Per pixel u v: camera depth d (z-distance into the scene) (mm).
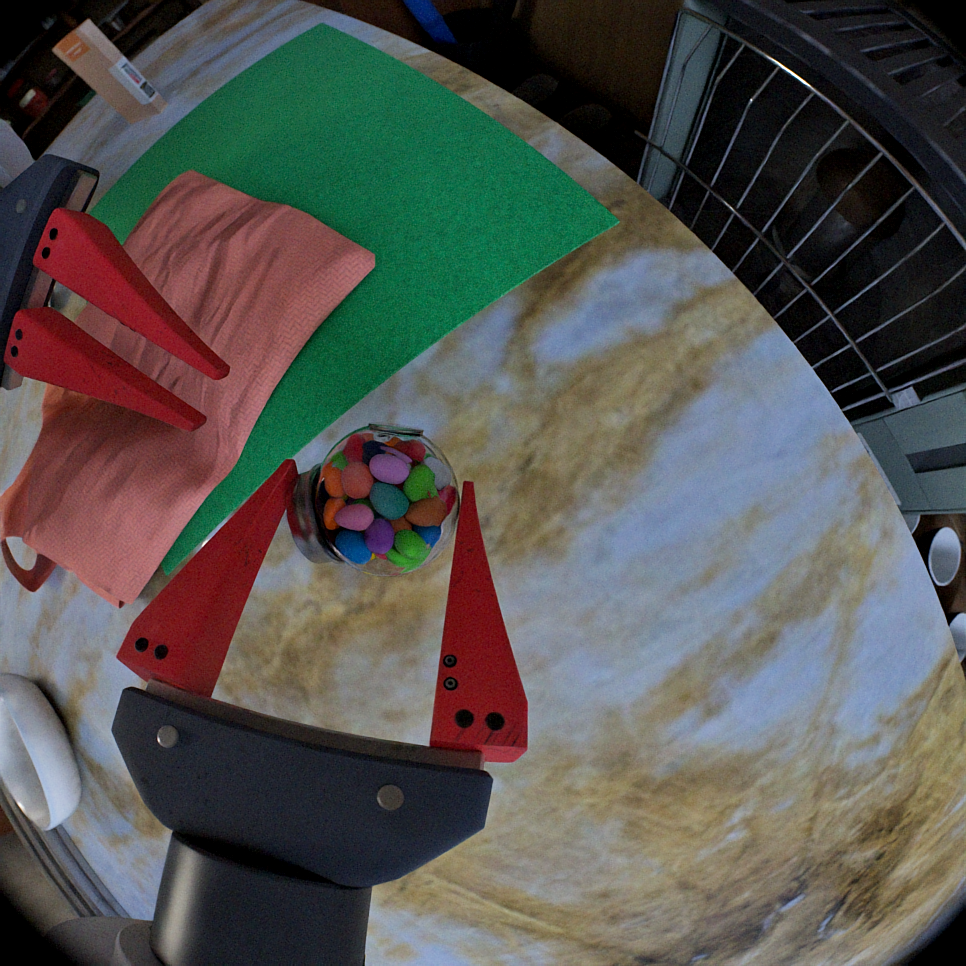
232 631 114
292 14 285
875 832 153
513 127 225
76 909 197
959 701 154
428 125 231
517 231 215
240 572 119
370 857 62
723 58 222
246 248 217
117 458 208
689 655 188
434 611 205
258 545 131
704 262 203
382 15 588
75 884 194
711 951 158
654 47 492
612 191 213
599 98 712
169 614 95
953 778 145
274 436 221
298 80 257
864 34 157
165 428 226
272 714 210
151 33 1142
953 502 250
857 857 152
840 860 155
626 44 529
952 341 224
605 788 186
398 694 203
